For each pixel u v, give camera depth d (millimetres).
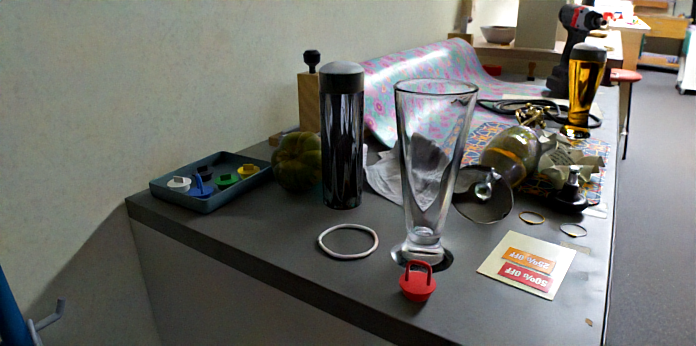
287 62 825
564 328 334
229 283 495
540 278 395
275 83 809
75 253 543
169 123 629
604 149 715
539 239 462
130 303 633
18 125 454
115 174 572
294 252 452
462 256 437
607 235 462
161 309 644
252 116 775
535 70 1408
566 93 1092
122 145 572
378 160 698
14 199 465
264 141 805
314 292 408
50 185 499
